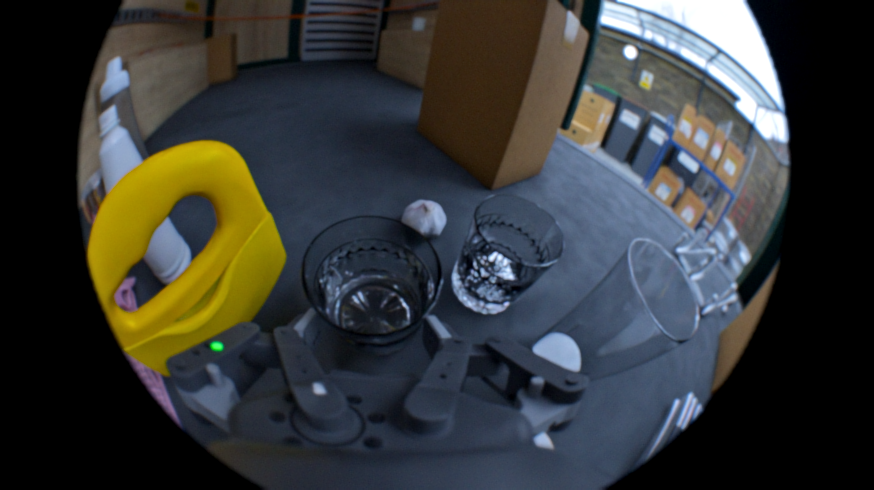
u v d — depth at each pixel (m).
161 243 0.085
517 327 0.175
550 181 0.454
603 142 3.208
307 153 0.374
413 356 0.142
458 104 0.403
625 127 2.564
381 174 0.361
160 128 0.328
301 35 1.489
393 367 0.131
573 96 0.818
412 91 0.963
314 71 1.216
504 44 0.287
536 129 0.354
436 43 0.418
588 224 0.339
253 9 1.058
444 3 0.367
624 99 2.452
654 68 2.204
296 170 0.324
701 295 0.159
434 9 1.224
